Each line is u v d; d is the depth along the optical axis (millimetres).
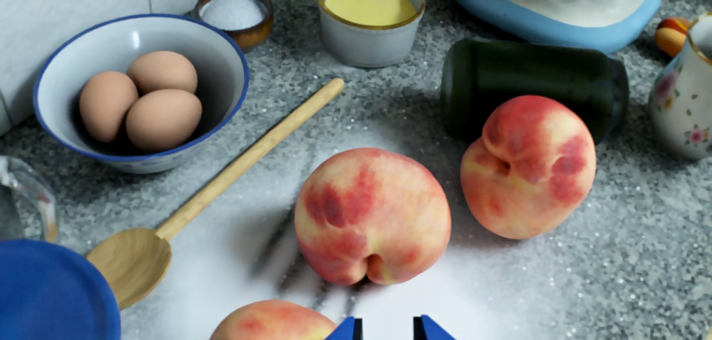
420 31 644
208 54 532
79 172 499
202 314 432
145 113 466
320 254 415
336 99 573
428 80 599
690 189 541
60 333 314
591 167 448
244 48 580
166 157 450
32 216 469
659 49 663
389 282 439
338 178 412
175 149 444
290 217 490
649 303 466
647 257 492
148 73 498
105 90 480
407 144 547
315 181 422
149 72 498
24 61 499
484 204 458
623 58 647
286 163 523
